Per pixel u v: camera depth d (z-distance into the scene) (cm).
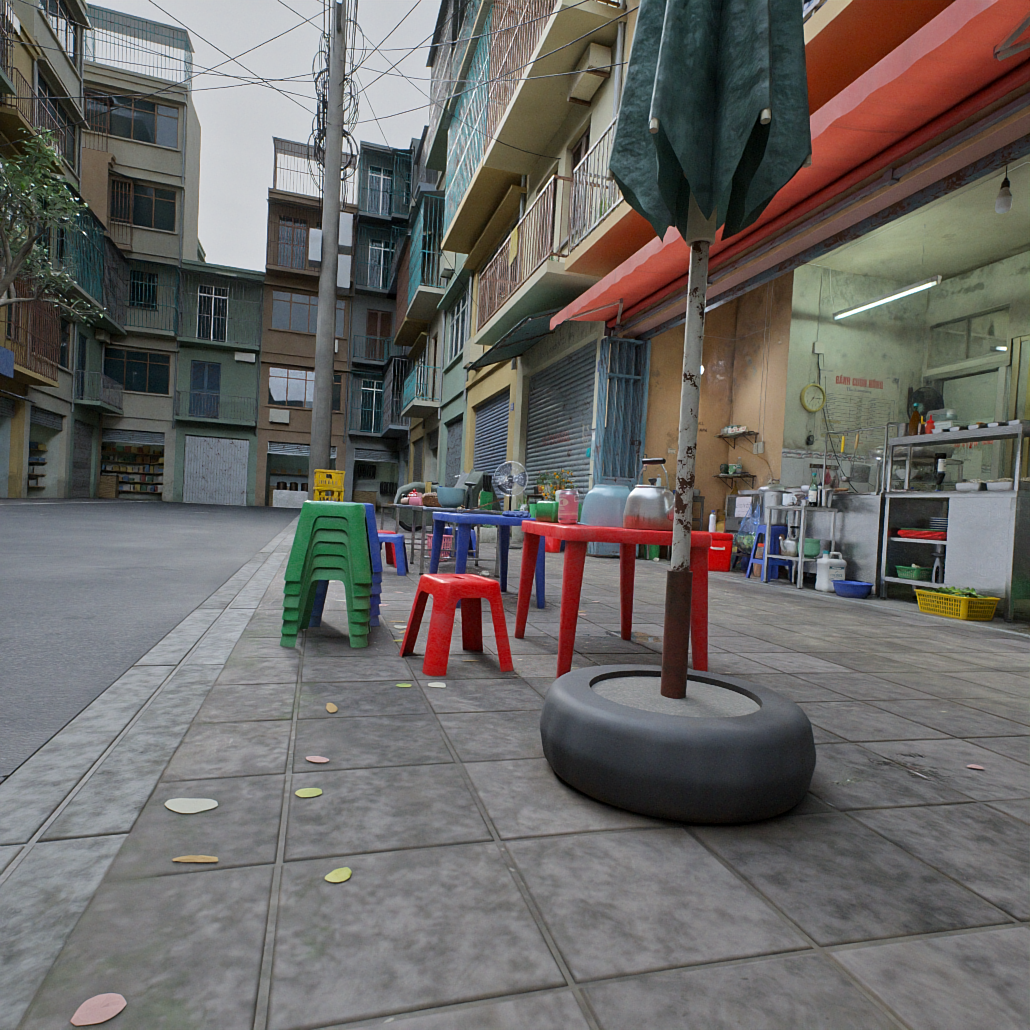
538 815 107.6
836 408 732.3
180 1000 65.6
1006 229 616.7
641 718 111.1
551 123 1006.5
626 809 110.1
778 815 113.6
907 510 474.4
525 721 154.4
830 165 417.2
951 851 105.0
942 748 154.3
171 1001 65.4
